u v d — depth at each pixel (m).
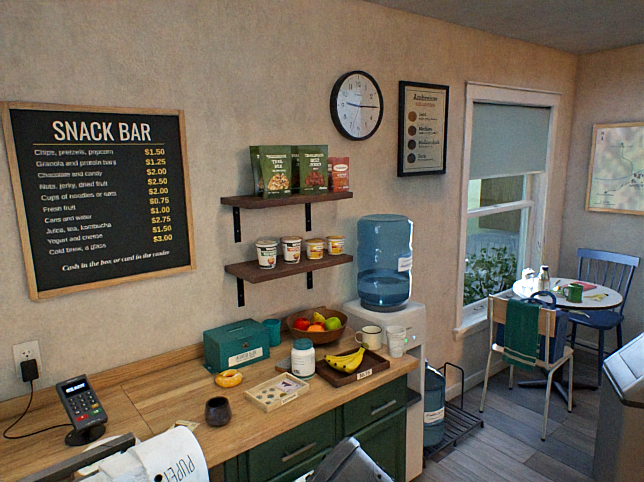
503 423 2.867
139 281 1.683
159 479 0.349
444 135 2.652
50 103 1.410
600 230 3.637
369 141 2.313
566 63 3.484
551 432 2.776
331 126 2.144
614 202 3.516
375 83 2.227
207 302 1.870
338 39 2.095
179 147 1.687
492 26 2.671
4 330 1.443
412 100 2.441
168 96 1.651
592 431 2.783
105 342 1.639
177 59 1.652
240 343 1.752
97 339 1.621
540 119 3.377
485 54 2.823
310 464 1.572
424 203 2.666
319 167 1.875
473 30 2.712
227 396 1.566
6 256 1.417
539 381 3.276
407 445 2.296
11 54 1.353
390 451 1.862
